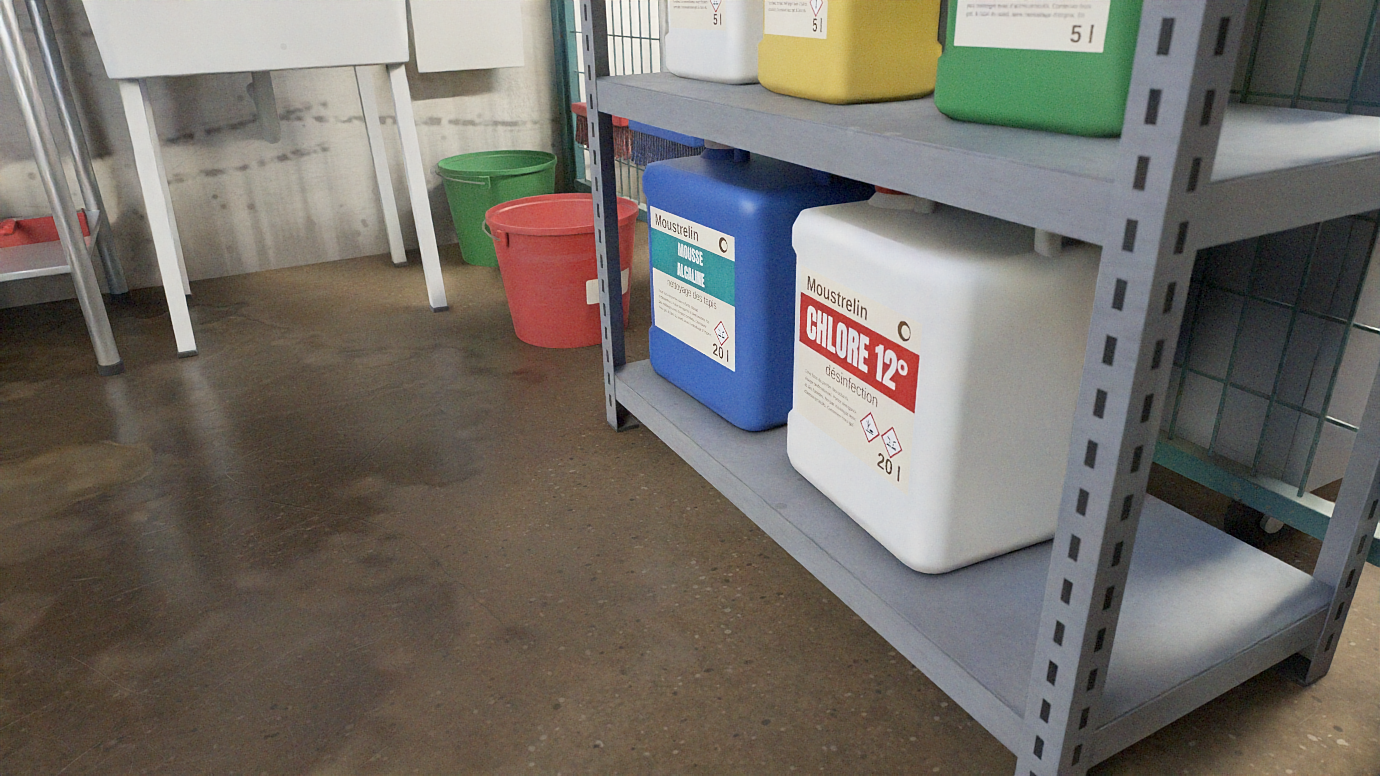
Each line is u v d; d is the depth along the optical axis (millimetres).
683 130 1039
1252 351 1001
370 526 1207
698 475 1313
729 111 942
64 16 1961
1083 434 619
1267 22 916
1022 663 796
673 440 1254
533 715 888
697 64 1159
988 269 790
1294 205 598
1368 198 638
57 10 1952
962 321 798
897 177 735
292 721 888
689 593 1060
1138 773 808
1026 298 812
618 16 2534
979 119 779
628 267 1794
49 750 861
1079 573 649
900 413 881
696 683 924
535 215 1909
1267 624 836
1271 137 687
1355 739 838
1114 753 754
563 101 2492
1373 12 795
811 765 824
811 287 991
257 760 844
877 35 896
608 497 1262
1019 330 829
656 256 1304
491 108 2457
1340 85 870
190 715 899
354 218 2389
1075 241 852
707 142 1288
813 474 1060
